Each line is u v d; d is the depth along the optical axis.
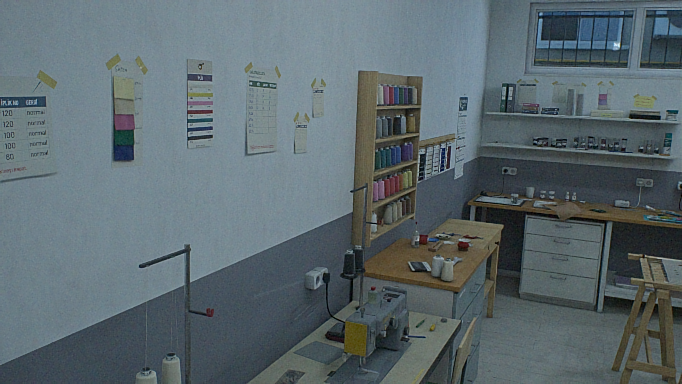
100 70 1.447
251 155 2.107
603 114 5.321
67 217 1.402
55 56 1.326
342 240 2.949
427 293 2.931
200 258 1.894
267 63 2.142
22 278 1.307
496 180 5.994
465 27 4.869
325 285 2.815
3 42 1.210
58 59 1.334
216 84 1.878
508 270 6.068
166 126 1.684
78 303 1.458
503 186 5.975
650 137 5.396
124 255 1.585
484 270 3.547
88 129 1.432
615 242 5.637
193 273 1.869
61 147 1.366
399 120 3.342
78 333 1.468
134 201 1.599
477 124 5.729
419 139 3.639
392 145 3.315
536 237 5.260
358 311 2.282
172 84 1.689
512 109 5.681
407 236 3.967
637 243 5.563
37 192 1.320
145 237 1.652
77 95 1.392
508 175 5.940
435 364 2.401
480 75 5.621
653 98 5.342
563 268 5.207
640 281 3.383
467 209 5.707
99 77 1.446
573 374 3.990
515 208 5.269
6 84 1.225
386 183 3.243
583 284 5.160
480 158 6.026
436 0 4.023
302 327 2.632
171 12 1.655
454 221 4.900
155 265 1.702
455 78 4.736
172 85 1.690
